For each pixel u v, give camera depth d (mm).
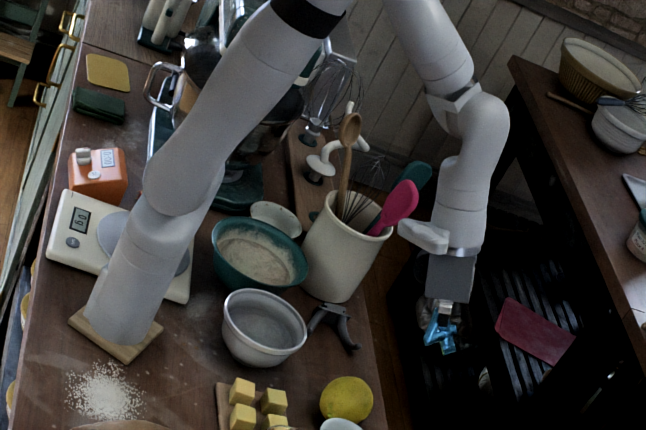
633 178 3005
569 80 3240
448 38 1365
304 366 1778
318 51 1861
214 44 2108
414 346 3505
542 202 3053
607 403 2447
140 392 1569
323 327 1881
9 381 2130
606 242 2632
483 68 4136
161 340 1676
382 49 4056
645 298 2495
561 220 2929
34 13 3770
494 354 3017
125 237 1535
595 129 3104
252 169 2116
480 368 3550
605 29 4119
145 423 1452
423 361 3446
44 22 3869
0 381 2165
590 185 2858
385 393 3406
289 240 1900
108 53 2292
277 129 1950
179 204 1457
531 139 3223
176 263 1554
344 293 1937
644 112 3206
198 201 1458
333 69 2388
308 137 2306
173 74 2159
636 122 3172
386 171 4347
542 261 3492
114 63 2263
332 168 2194
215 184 1491
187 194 1448
